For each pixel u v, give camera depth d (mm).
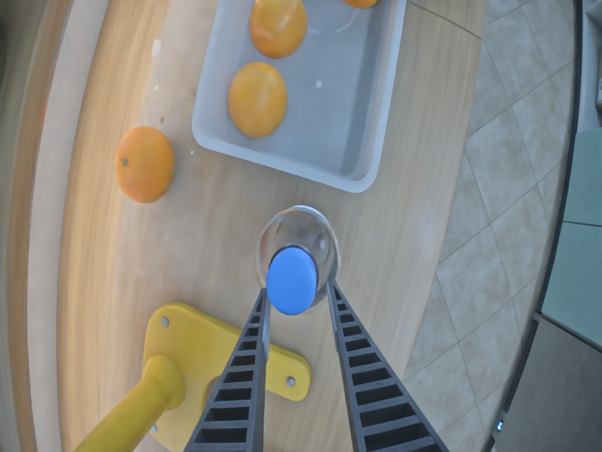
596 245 819
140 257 369
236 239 356
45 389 373
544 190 1148
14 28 209
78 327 388
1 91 215
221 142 350
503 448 1063
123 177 292
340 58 332
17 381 253
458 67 320
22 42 209
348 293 349
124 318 378
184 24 344
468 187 1184
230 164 351
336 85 335
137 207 365
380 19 325
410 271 342
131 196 306
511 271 1188
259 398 115
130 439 242
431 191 334
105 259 374
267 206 350
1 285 230
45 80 235
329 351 356
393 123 332
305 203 346
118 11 350
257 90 303
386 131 333
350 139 338
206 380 349
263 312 156
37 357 352
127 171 290
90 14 326
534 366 1039
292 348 359
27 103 219
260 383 121
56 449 402
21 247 249
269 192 349
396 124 332
